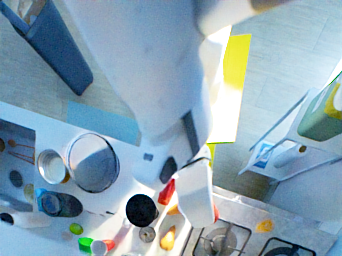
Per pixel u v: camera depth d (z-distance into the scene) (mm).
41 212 701
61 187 674
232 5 112
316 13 959
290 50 1023
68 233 698
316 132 639
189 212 218
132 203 396
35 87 1338
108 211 649
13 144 849
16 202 878
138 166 202
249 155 1226
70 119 1360
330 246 598
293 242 615
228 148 1236
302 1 954
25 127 635
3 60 1318
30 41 871
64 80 1137
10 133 830
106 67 121
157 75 118
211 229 653
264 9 111
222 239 633
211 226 650
